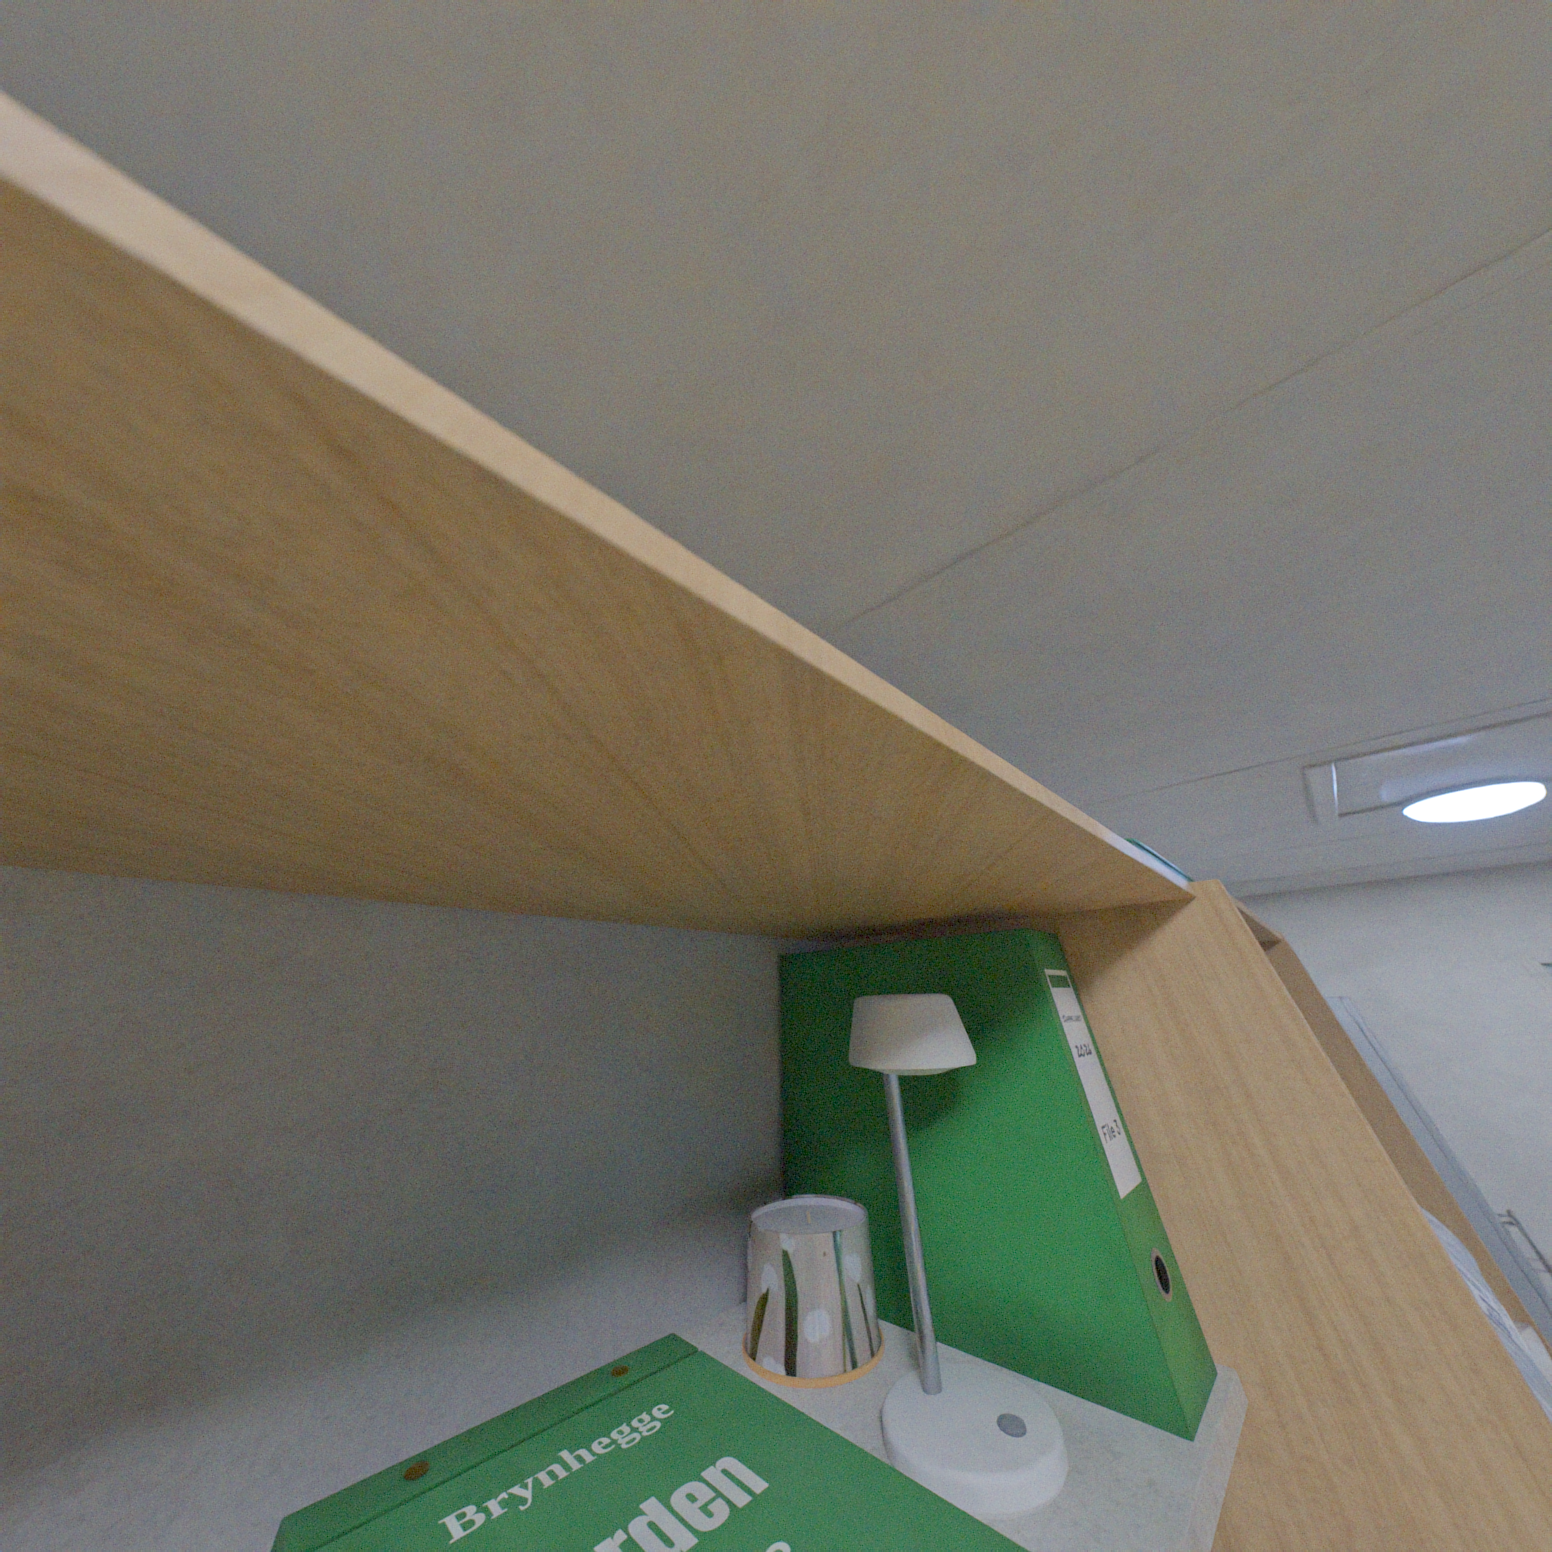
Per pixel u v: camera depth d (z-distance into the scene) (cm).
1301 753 128.6
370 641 11.3
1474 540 68.8
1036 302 44.1
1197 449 56.0
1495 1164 192.5
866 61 32.6
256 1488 22.9
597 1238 35.6
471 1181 32.5
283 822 21.3
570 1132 37.5
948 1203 37.4
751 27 31.4
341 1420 25.2
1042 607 78.4
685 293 43.0
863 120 34.8
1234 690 101.2
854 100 34.0
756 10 30.9
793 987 55.6
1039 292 43.5
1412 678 98.9
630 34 31.5
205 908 30.2
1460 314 45.7
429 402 7.5
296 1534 20.7
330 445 7.4
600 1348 33.0
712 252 40.7
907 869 31.6
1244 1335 31.4
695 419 52.1
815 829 24.0
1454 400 52.4
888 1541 19.7
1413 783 150.1
